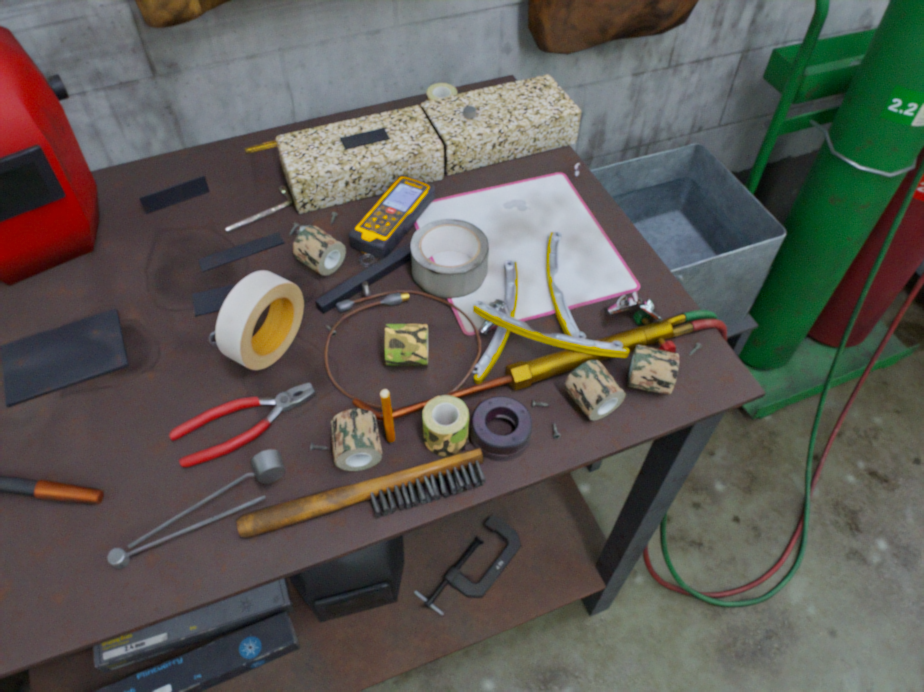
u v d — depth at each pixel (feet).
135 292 3.113
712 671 4.915
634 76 4.832
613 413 2.763
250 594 4.404
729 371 2.893
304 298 3.103
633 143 5.338
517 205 3.475
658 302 3.117
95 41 3.323
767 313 5.854
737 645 5.025
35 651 2.179
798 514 5.654
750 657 4.973
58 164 2.779
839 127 4.586
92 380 2.822
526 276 3.186
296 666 4.282
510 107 3.641
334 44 3.827
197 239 3.320
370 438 2.511
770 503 5.713
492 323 2.980
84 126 3.617
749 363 6.337
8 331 2.969
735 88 5.304
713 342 2.984
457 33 4.065
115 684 4.054
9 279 3.082
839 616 5.150
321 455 2.633
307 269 3.209
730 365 2.912
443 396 2.606
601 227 3.404
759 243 4.245
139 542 2.383
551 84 3.778
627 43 4.591
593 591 4.594
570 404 2.786
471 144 3.518
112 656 4.150
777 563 5.365
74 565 2.356
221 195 3.512
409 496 2.538
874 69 4.181
